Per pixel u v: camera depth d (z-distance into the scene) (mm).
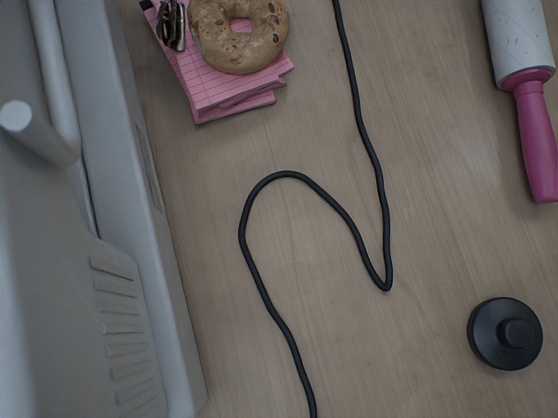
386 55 500
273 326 447
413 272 457
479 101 491
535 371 441
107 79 398
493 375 440
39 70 257
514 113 488
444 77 495
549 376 440
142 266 369
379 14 508
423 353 443
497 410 434
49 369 182
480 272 458
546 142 446
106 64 400
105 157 385
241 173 475
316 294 453
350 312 450
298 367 435
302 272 457
